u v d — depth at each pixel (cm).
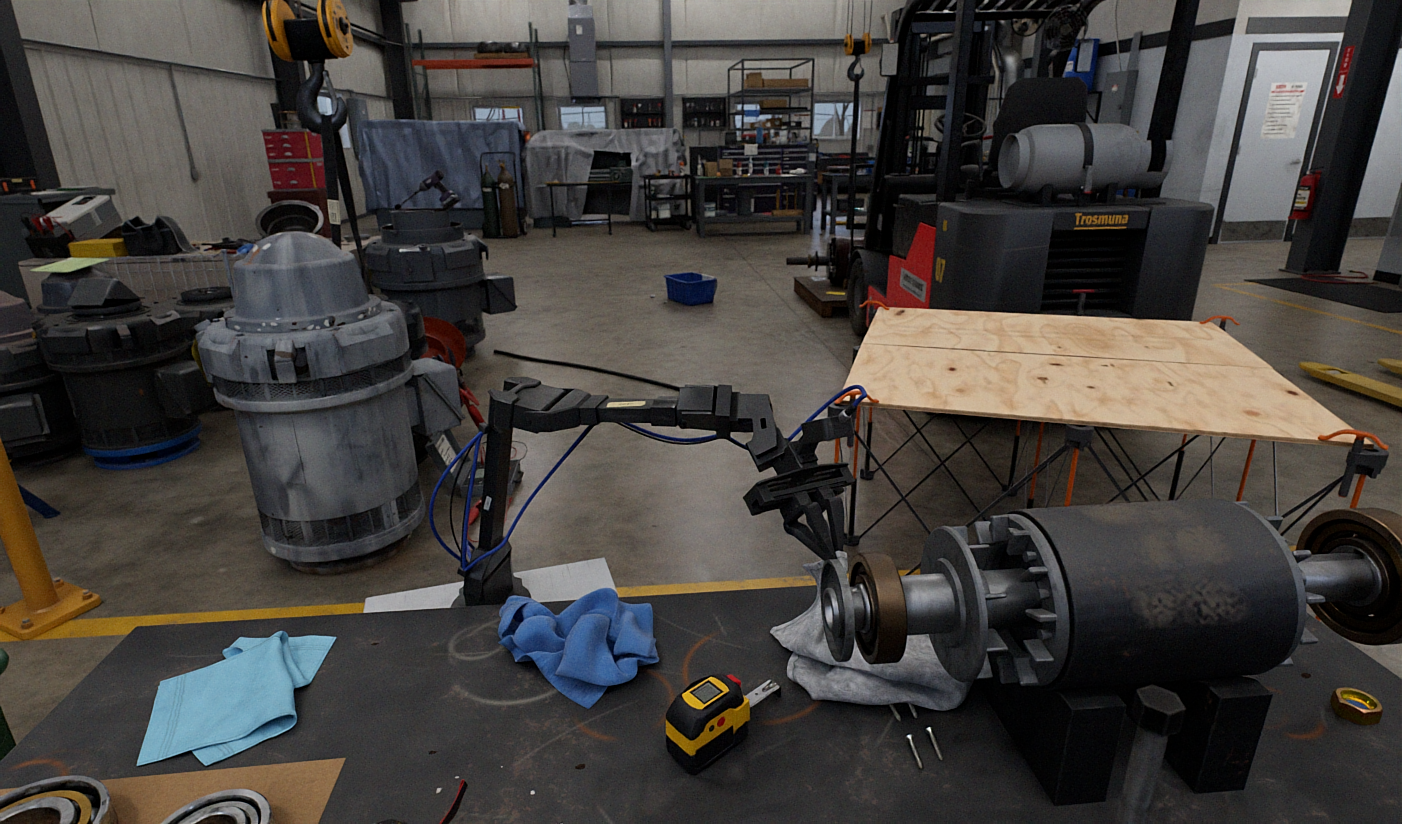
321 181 1035.0
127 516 316.4
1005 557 74.8
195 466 364.3
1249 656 65.5
